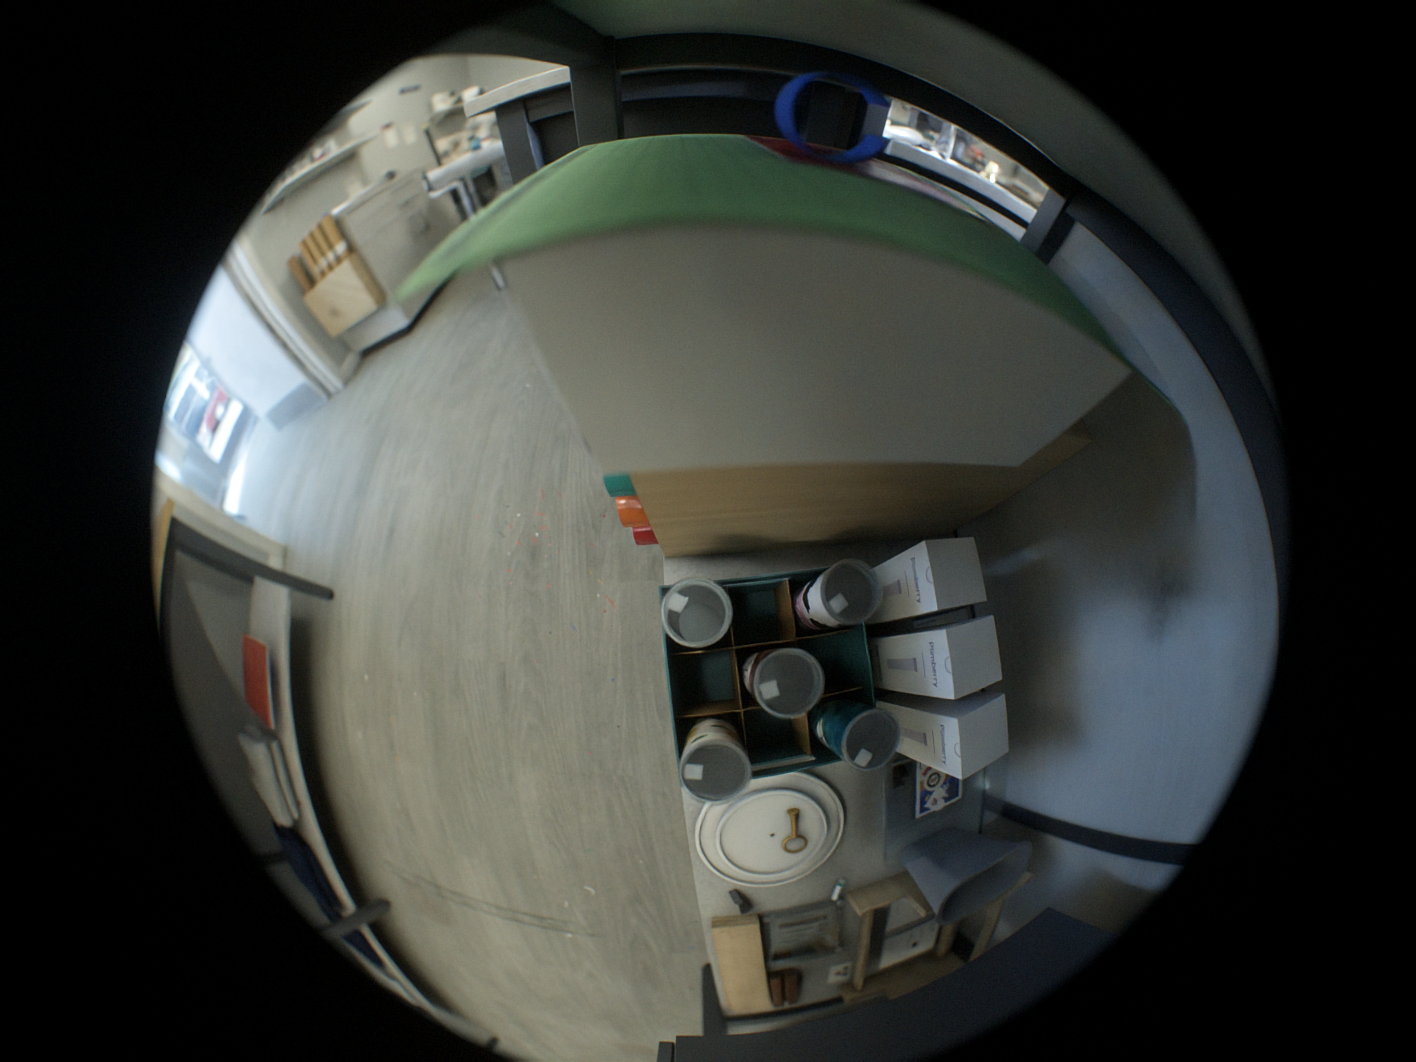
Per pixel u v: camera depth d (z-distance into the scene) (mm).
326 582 668
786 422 165
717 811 425
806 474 328
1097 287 198
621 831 554
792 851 387
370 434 880
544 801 562
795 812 406
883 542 601
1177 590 158
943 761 296
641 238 70
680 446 178
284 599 445
